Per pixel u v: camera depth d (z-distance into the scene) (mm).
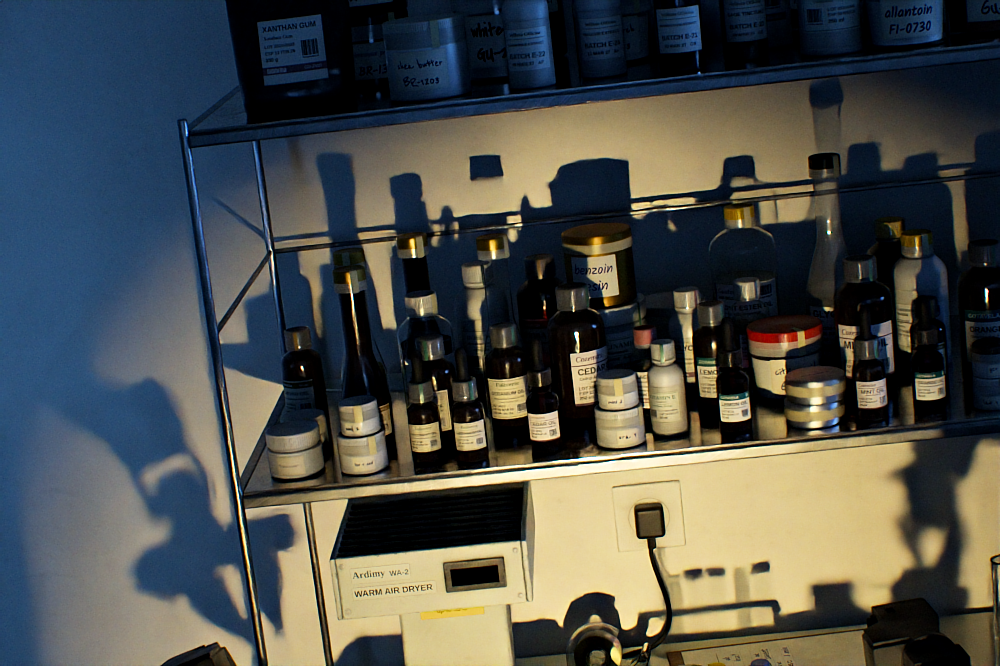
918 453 2408
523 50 1888
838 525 2433
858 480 2419
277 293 2340
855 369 1956
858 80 2304
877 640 1605
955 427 1933
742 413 1967
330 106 1936
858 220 2343
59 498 2456
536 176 2343
